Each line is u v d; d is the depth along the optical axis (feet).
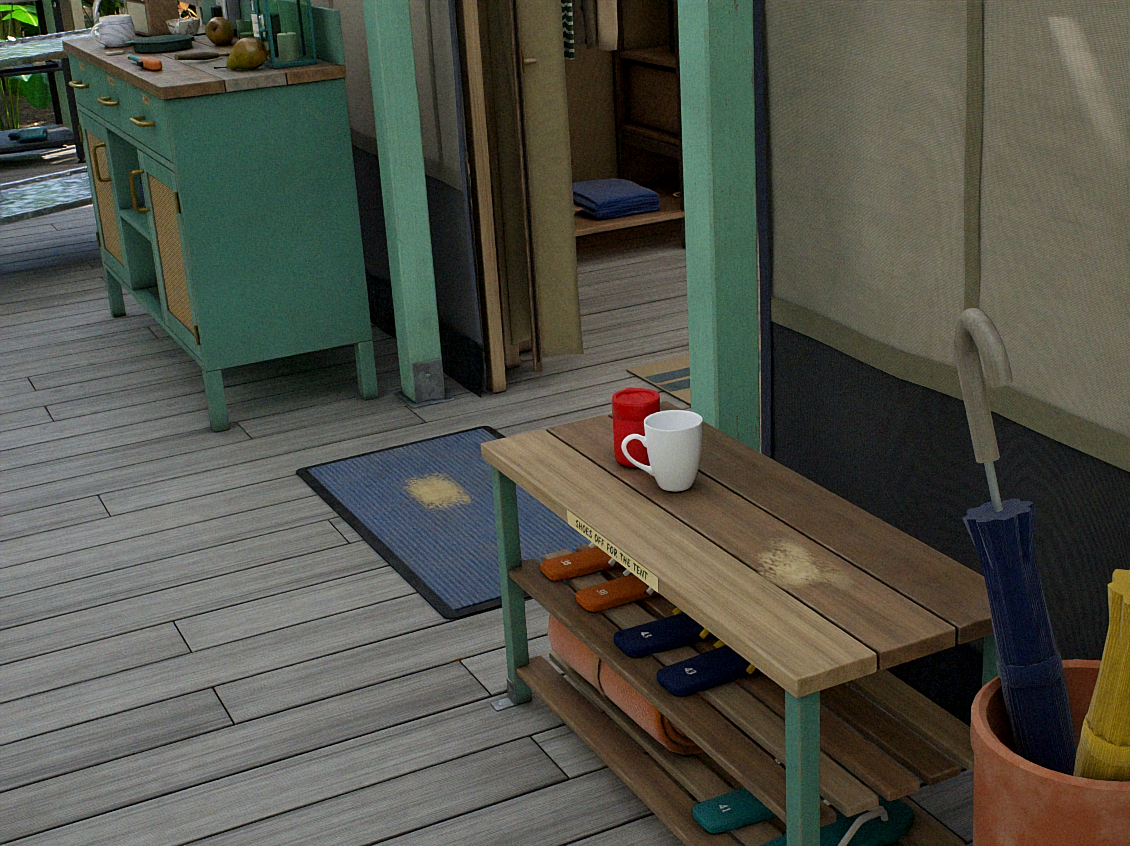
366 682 8.976
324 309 13.107
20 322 16.472
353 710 8.693
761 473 7.606
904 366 8.028
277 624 9.711
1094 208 6.690
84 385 14.364
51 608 10.101
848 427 8.644
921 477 8.140
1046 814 5.039
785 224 8.844
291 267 12.873
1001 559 5.298
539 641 9.314
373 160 14.843
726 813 7.112
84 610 10.046
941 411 7.906
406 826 7.639
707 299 8.524
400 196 12.753
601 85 18.432
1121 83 6.391
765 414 9.392
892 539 6.831
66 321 16.407
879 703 6.937
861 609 6.246
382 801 7.851
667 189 18.716
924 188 7.607
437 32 12.801
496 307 13.260
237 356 12.886
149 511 11.507
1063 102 6.725
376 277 15.496
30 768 8.326
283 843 7.567
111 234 15.606
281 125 12.496
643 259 17.418
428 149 13.587
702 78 8.101
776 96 8.632
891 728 6.694
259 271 12.761
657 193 18.543
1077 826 4.995
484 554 10.434
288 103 12.470
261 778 8.111
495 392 13.493
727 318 8.545
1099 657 7.228
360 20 14.410
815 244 8.602
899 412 8.170
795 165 8.623
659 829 7.499
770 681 7.117
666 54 17.881
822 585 6.461
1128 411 6.742
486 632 9.458
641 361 14.092
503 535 8.285
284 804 7.878
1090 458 7.007
